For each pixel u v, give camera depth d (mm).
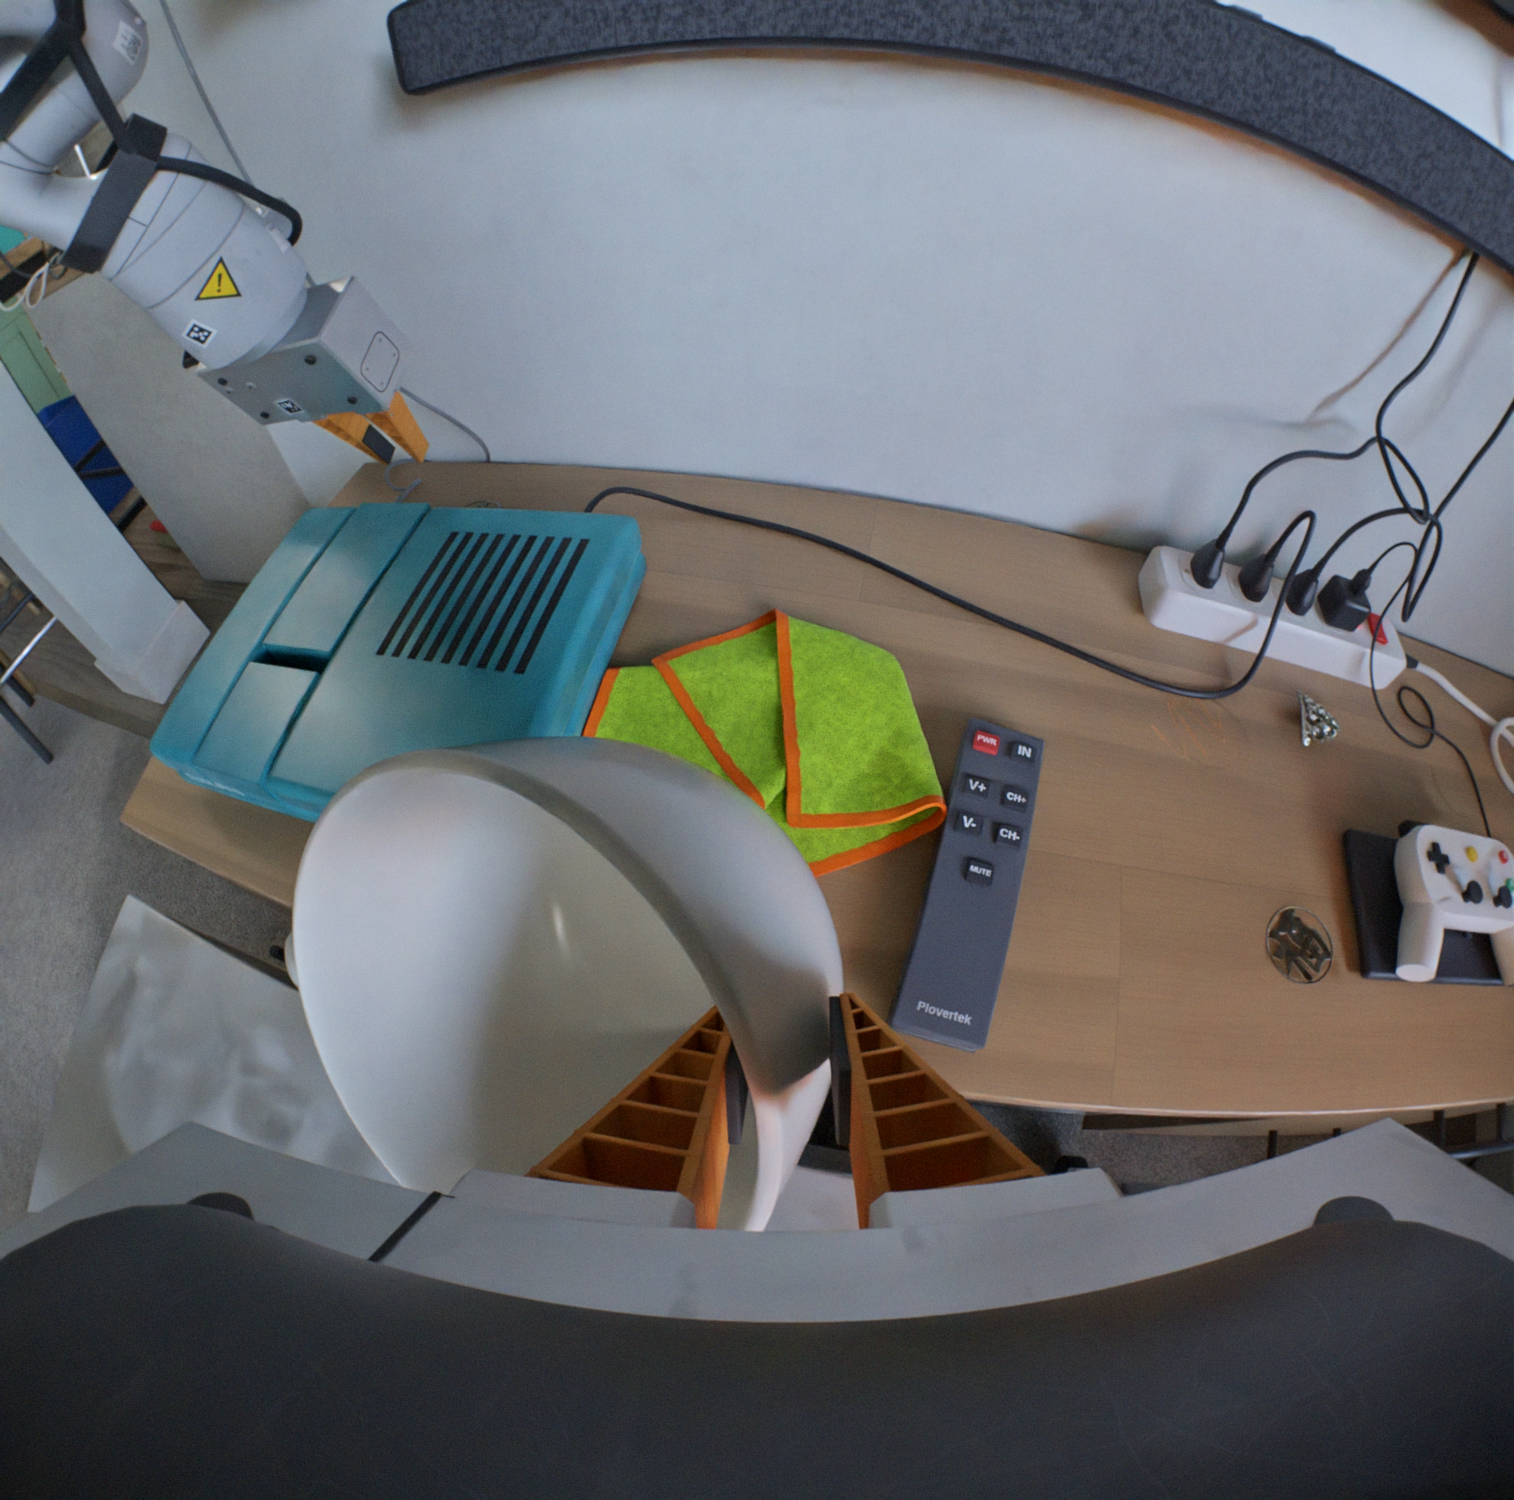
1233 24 131
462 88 269
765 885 122
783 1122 97
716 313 403
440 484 524
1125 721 386
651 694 392
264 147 288
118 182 120
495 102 279
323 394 286
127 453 929
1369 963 283
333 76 249
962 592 442
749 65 253
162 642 1063
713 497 497
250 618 370
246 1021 305
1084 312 340
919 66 237
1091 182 269
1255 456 379
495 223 357
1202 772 366
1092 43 165
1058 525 489
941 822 342
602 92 274
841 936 322
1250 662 411
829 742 369
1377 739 375
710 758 371
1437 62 111
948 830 331
